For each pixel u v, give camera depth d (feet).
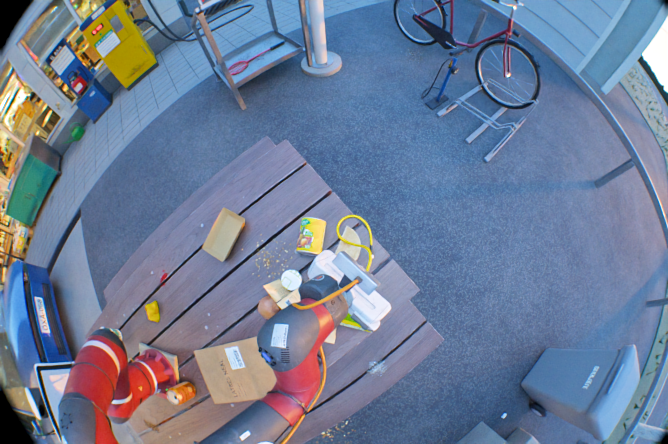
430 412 3.796
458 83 6.287
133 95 6.542
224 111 5.905
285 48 5.737
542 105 6.300
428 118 5.800
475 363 4.094
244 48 5.810
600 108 3.827
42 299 2.704
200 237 2.473
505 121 5.908
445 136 5.643
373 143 5.536
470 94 6.036
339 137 5.580
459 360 4.136
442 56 6.698
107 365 0.743
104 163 5.576
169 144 5.639
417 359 2.951
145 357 1.874
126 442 2.749
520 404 3.650
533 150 5.646
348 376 2.889
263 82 6.208
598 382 1.748
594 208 5.149
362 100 5.941
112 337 1.089
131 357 1.969
